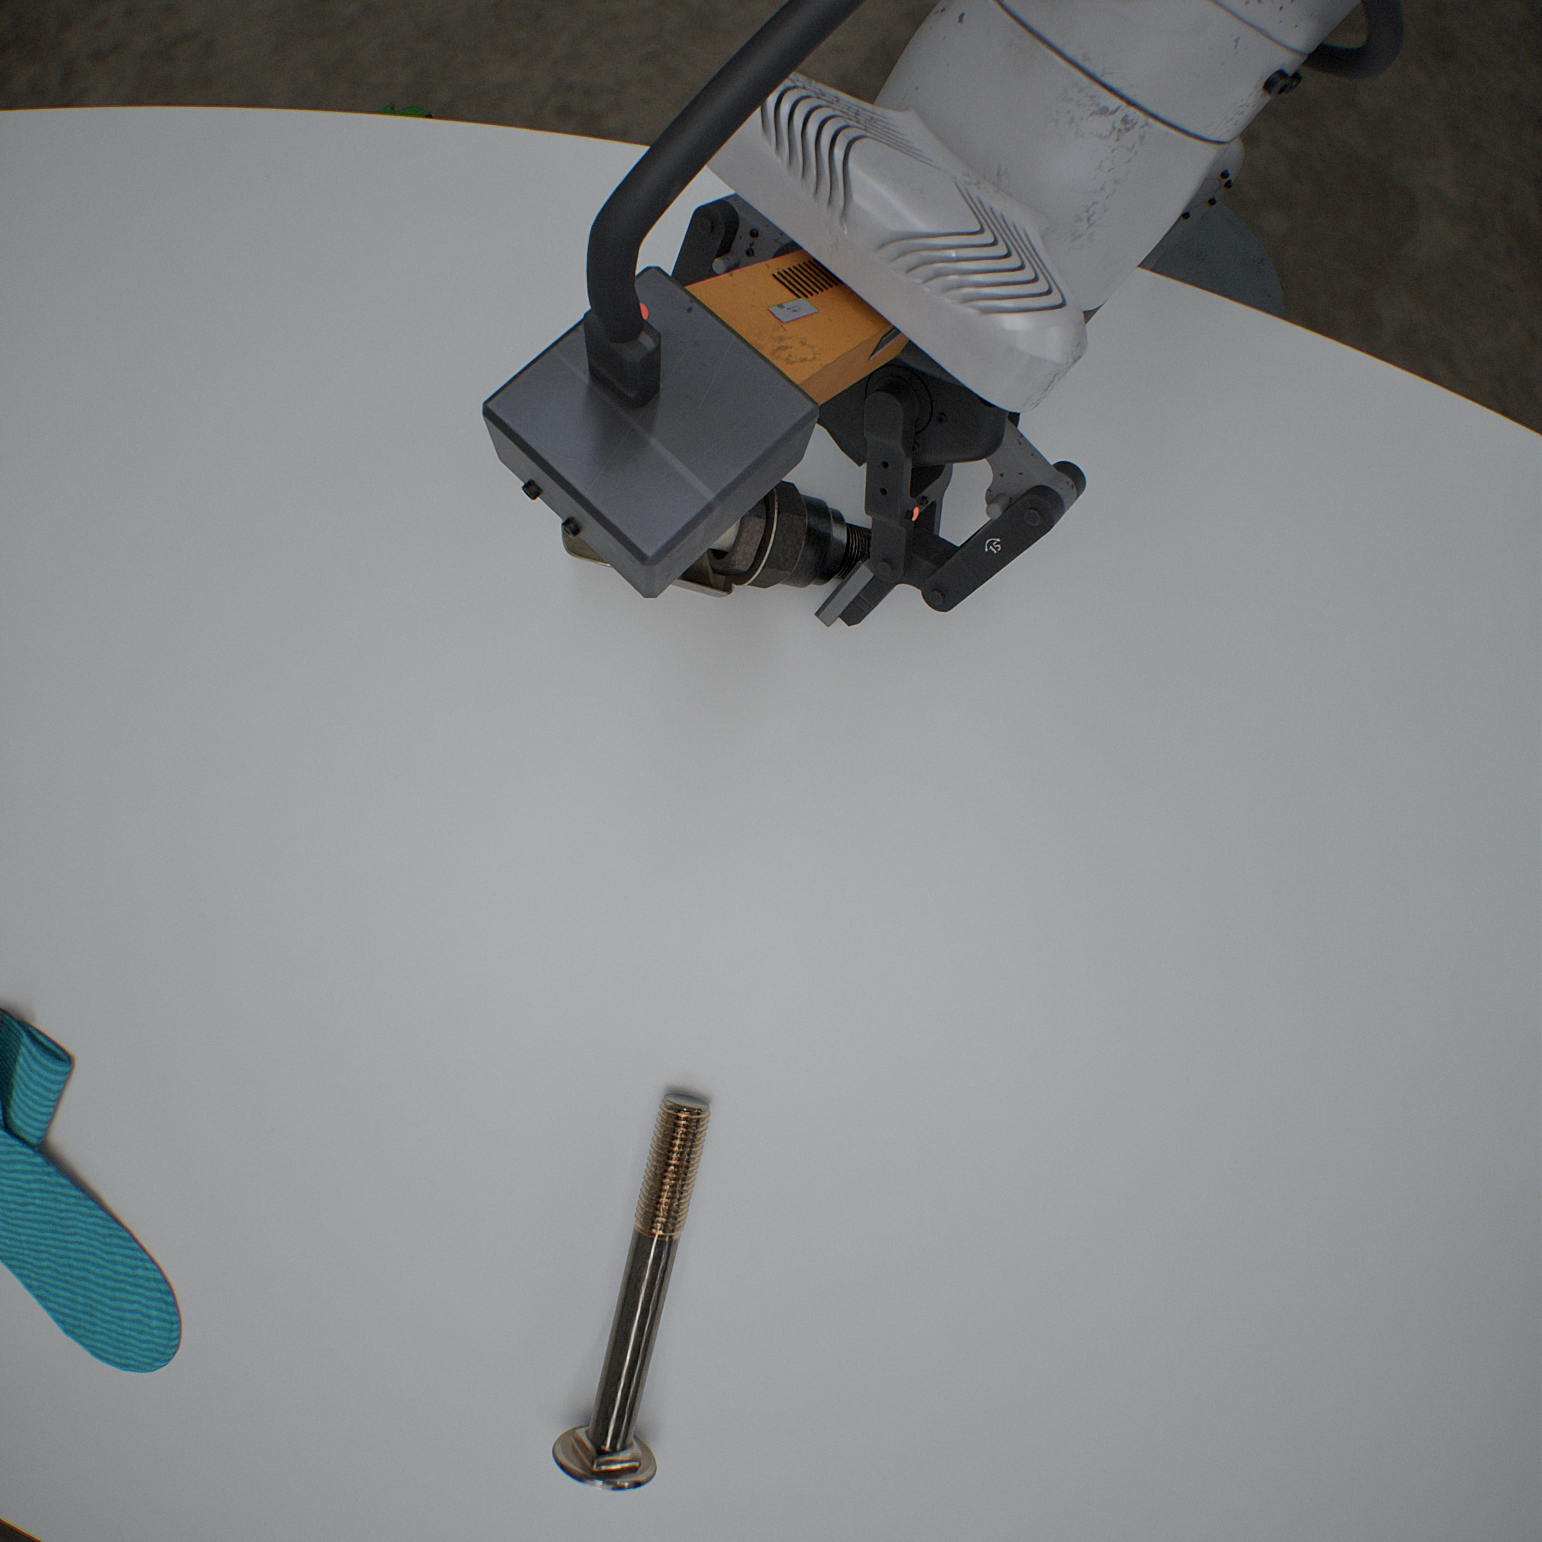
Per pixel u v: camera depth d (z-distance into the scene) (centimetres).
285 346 36.2
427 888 35.5
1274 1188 35.0
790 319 17.2
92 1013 35.3
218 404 36.2
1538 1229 34.9
